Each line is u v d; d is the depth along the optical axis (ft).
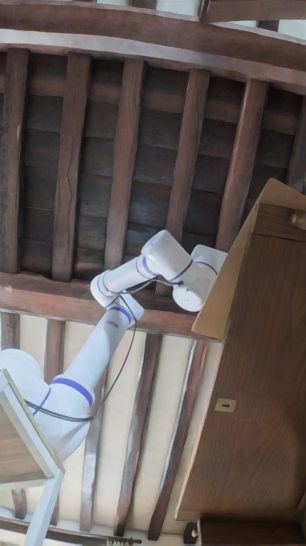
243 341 2.079
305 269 1.919
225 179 6.134
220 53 4.863
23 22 4.729
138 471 8.589
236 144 5.698
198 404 7.803
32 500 9.196
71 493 8.972
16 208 6.122
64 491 8.953
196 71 5.300
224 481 2.493
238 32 4.744
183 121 5.582
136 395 7.394
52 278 6.541
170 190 6.219
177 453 7.938
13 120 5.617
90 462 8.131
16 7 4.648
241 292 1.973
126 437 8.193
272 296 1.977
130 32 4.784
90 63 5.372
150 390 7.375
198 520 2.666
